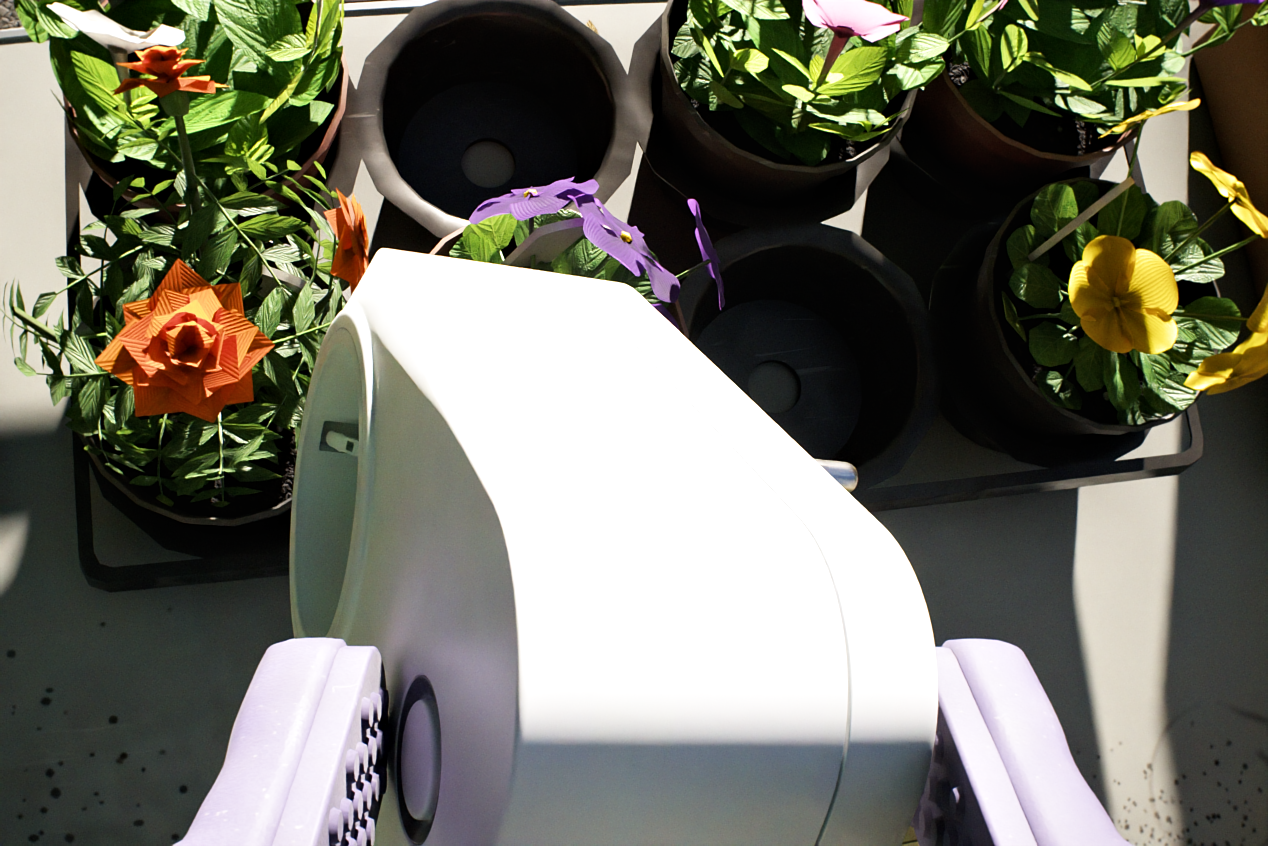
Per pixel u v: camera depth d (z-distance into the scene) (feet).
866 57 1.326
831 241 1.607
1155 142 1.889
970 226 1.640
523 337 0.514
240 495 1.347
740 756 0.363
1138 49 1.287
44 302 1.141
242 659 1.544
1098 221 1.490
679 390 0.501
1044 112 1.446
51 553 1.539
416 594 0.438
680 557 0.376
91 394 1.070
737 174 1.553
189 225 1.132
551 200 1.245
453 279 0.566
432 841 0.397
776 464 0.451
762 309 1.721
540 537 0.364
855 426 1.702
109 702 1.511
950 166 1.682
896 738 0.381
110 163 1.408
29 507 1.547
